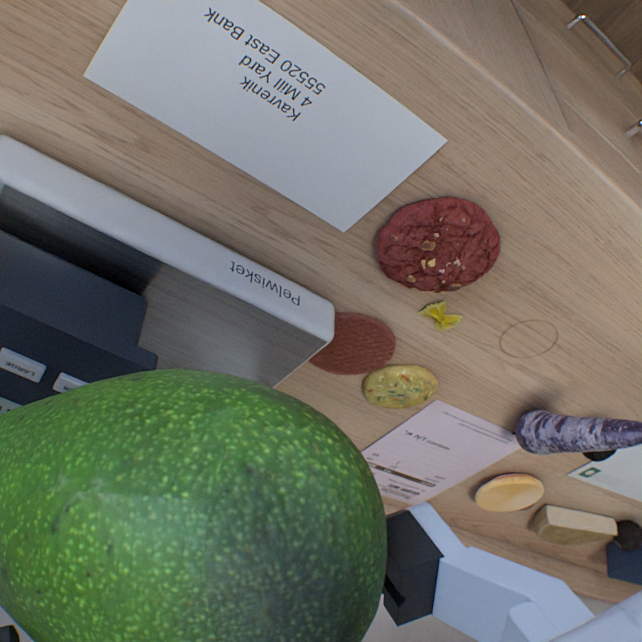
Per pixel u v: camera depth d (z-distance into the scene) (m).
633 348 0.601
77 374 0.442
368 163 0.446
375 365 0.621
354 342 0.594
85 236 0.443
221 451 0.100
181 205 0.481
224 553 0.092
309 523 0.098
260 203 0.479
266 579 0.094
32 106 0.411
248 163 0.449
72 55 0.382
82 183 0.442
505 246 0.506
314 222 0.493
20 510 0.102
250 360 0.550
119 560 0.092
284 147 0.437
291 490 0.099
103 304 0.447
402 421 0.707
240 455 0.100
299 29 0.371
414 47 0.379
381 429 0.720
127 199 0.461
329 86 0.400
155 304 0.498
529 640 0.104
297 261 0.525
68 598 0.094
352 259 0.522
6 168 0.405
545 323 0.576
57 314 0.413
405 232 0.479
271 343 0.531
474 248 0.489
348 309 0.568
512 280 0.535
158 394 0.110
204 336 0.527
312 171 0.453
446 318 0.568
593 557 1.045
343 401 0.679
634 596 0.103
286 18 0.366
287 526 0.096
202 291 0.485
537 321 0.574
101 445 0.102
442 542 0.127
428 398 0.653
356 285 0.545
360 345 0.597
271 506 0.096
